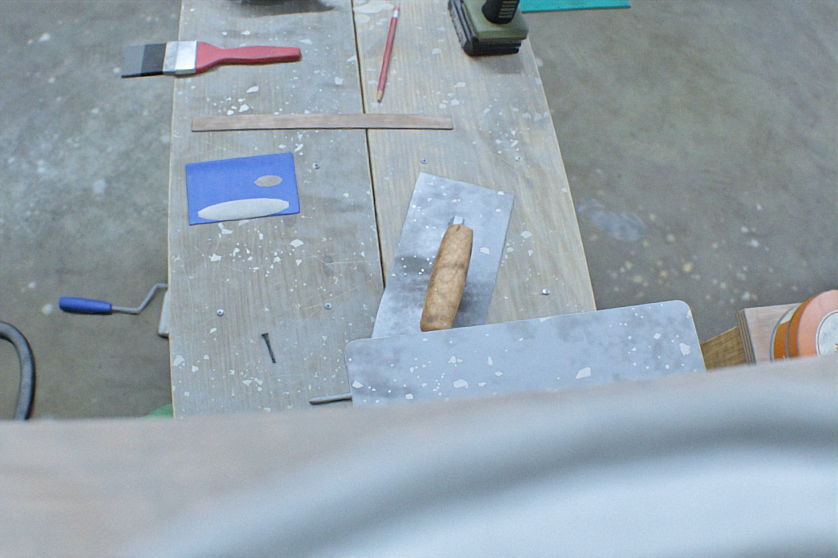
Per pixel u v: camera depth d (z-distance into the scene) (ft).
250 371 2.406
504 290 2.603
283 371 2.419
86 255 4.953
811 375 0.732
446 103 2.851
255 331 2.455
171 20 5.740
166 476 0.627
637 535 0.168
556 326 2.047
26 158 5.159
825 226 5.774
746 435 0.199
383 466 0.177
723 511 0.173
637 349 2.050
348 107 2.795
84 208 5.072
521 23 2.792
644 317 2.087
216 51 2.781
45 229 4.982
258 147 2.694
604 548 0.167
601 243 5.427
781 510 0.174
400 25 2.971
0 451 0.612
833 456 0.202
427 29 2.978
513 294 2.602
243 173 2.635
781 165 5.934
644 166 5.720
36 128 5.257
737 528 0.171
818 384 0.730
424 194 2.691
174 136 2.674
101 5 5.742
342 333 2.486
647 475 0.195
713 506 0.173
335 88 2.820
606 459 0.193
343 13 2.964
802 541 0.171
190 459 0.636
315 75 2.833
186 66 2.738
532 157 2.807
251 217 2.584
